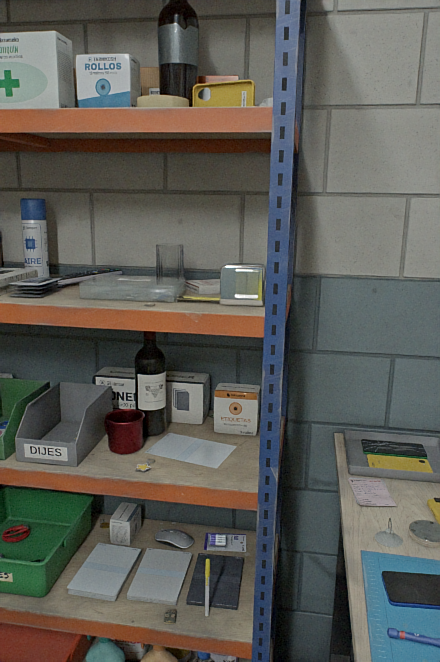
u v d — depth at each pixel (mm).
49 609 1250
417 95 1250
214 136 1283
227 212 1377
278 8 873
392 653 743
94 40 1332
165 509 1606
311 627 1619
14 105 1073
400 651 746
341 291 1376
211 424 1403
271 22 1260
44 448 1169
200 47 1297
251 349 1452
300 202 1342
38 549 1456
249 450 1261
